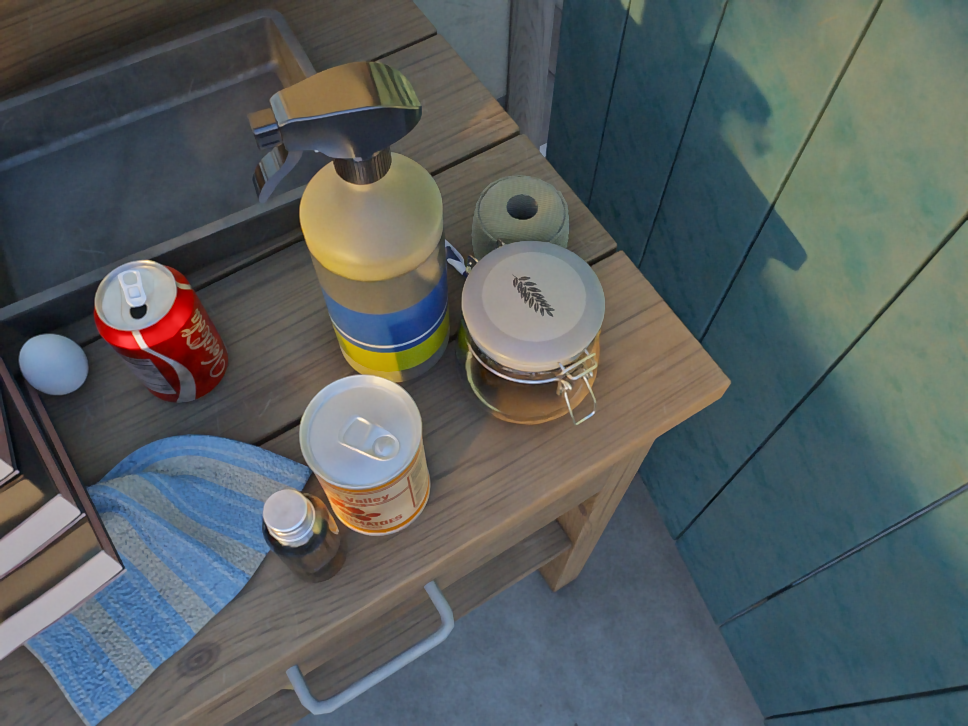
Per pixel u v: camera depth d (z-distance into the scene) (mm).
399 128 415
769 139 719
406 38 780
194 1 781
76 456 591
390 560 559
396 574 555
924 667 766
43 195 689
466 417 606
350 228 463
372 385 504
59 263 659
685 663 1283
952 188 543
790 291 771
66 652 527
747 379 912
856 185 633
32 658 528
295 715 952
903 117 563
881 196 611
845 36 588
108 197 688
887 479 723
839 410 759
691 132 844
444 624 618
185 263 641
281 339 634
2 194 690
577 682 1270
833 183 658
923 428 653
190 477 579
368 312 516
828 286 712
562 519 1032
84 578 460
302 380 619
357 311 518
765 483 955
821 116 652
